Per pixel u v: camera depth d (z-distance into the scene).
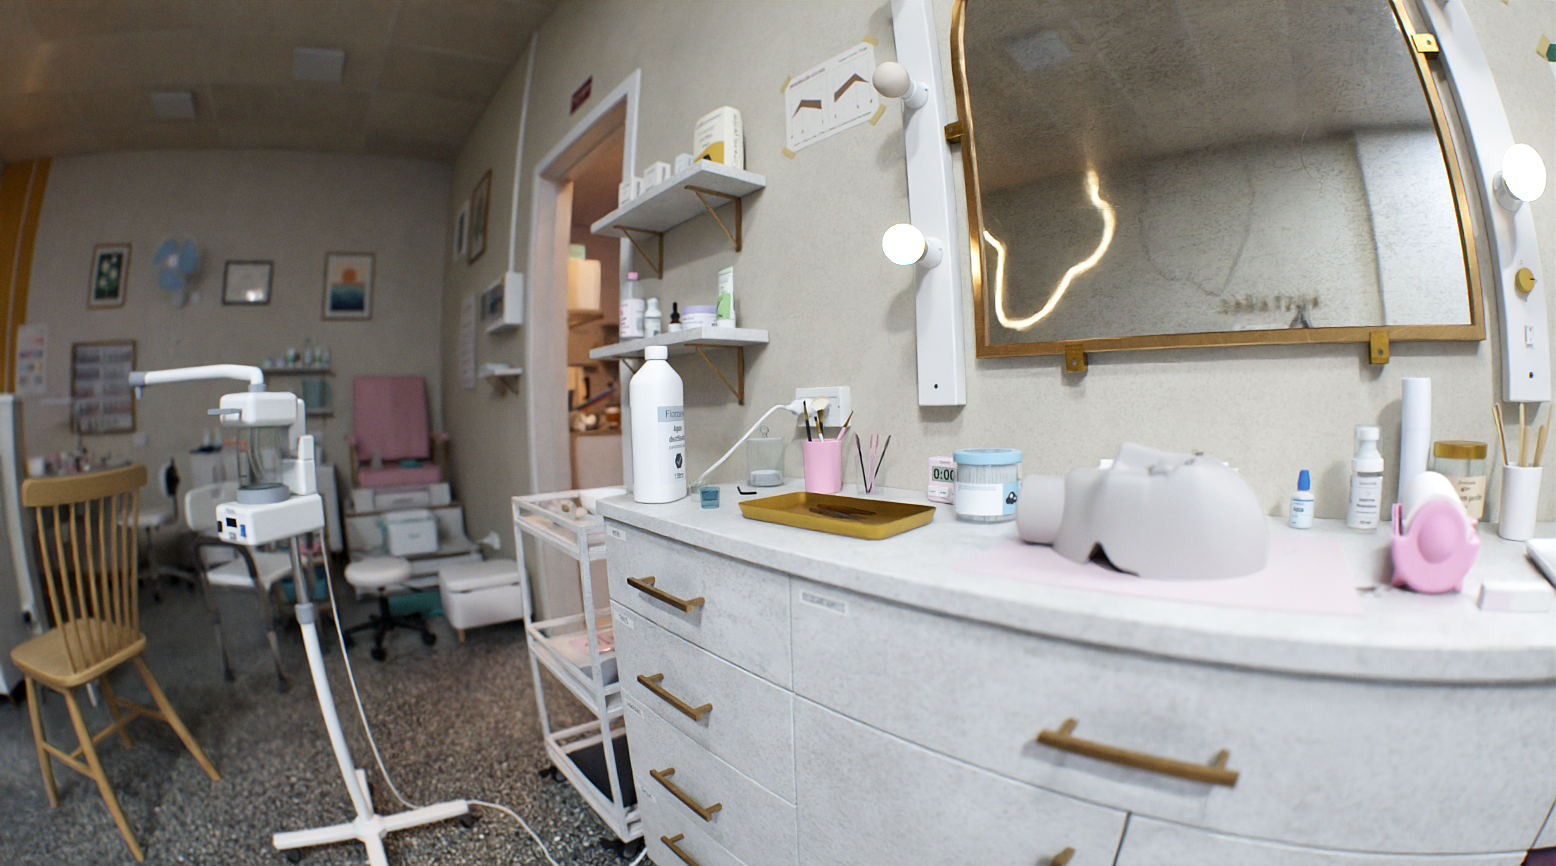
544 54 2.395
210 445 2.645
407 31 2.223
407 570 2.115
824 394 1.085
